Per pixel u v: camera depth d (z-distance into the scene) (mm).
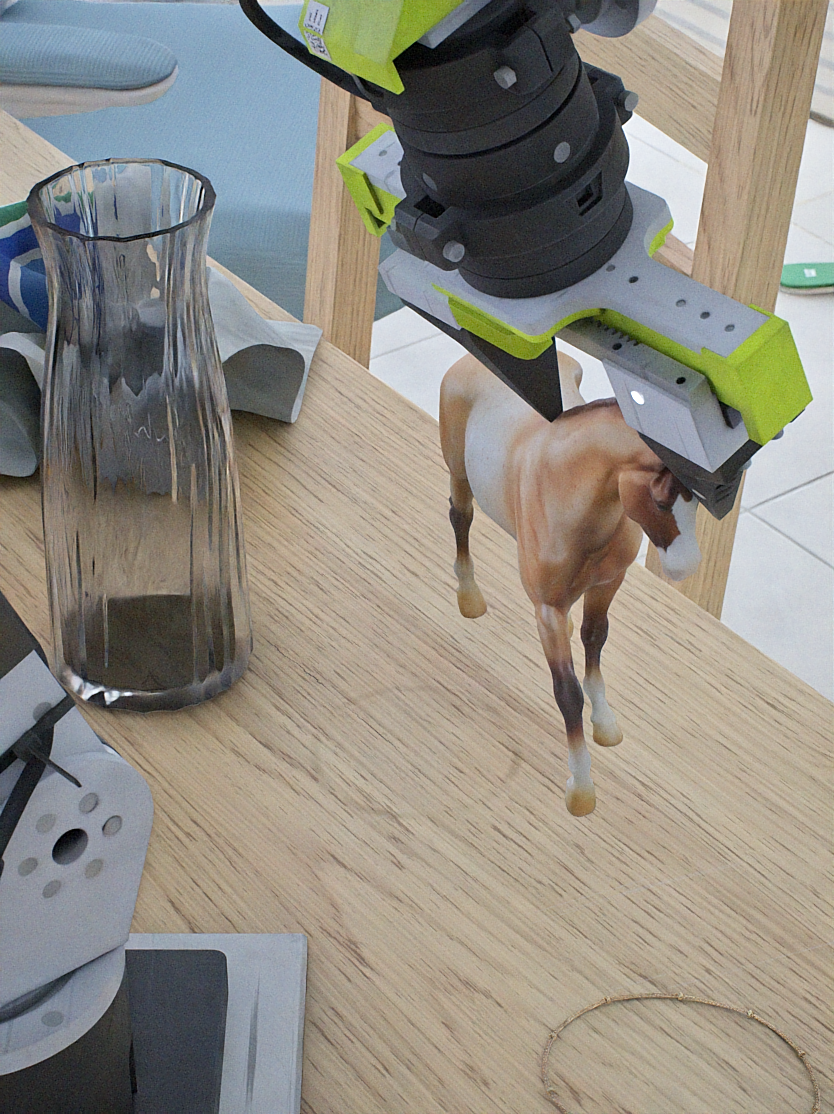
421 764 970
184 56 2148
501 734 986
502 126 707
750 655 1027
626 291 741
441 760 972
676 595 1062
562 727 989
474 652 1029
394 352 2720
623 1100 829
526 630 1041
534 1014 861
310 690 1008
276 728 988
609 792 957
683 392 723
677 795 956
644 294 738
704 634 1039
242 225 1898
